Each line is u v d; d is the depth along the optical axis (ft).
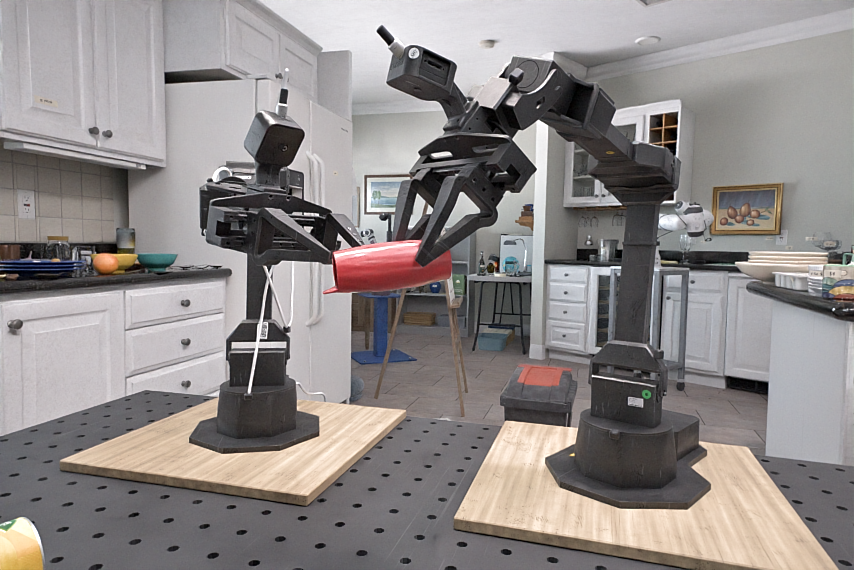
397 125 22.729
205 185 2.104
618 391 2.657
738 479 2.715
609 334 14.024
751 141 15.120
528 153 21.409
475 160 1.596
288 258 1.721
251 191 1.961
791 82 14.498
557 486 2.582
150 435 3.171
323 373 10.282
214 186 2.077
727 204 15.470
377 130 22.968
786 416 6.252
